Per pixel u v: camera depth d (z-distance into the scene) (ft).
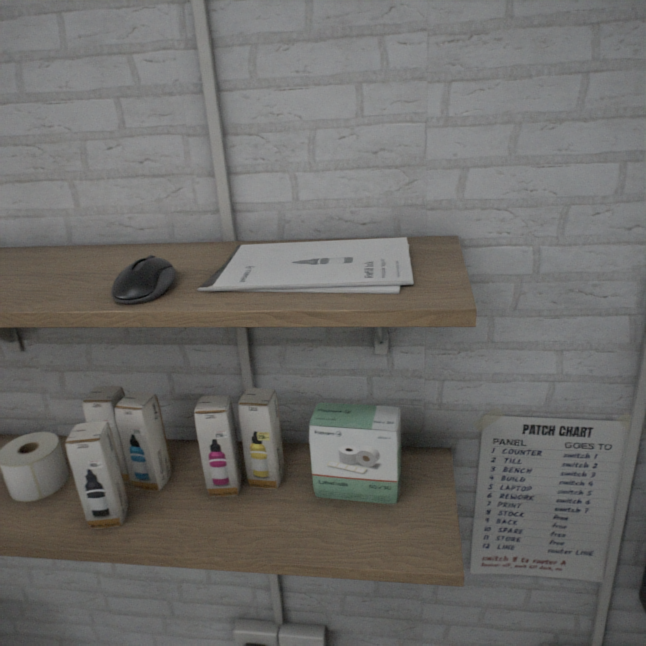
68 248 2.648
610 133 2.220
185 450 2.978
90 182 2.602
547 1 2.076
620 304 2.483
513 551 3.087
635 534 2.953
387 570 2.198
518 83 2.195
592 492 2.872
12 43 2.403
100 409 2.614
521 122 2.249
